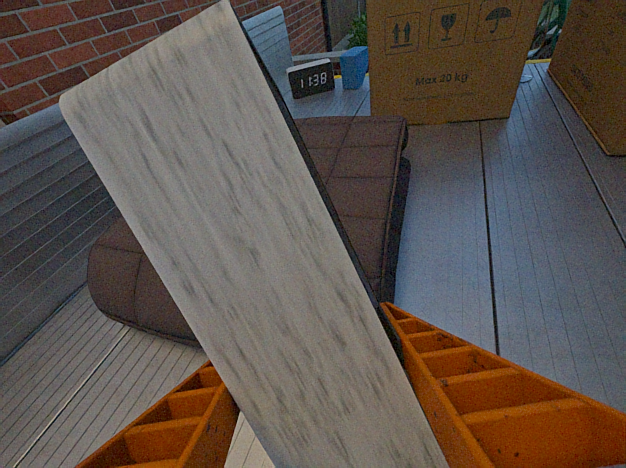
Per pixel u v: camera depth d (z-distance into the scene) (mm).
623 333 290
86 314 436
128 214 72
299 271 73
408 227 449
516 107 663
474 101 620
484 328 318
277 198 70
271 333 77
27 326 422
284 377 80
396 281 381
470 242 406
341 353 78
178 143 68
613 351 280
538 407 55
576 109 600
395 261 352
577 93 605
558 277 345
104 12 1440
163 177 70
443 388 66
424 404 75
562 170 481
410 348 83
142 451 69
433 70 594
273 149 68
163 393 328
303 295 75
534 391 63
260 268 74
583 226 392
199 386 91
